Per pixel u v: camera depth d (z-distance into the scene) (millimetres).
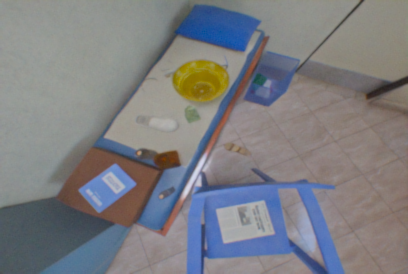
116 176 641
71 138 716
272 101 1324
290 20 934
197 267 487
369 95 1338
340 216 1101
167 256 1052
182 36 966
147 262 1045
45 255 460
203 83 857
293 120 1316
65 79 577
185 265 1036
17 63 444
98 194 618
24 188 628
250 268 1024
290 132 1286
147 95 850
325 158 1220
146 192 635
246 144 1264
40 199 718
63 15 487
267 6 905
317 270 546
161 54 933
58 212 669
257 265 1028
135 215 620
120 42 715
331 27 892
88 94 691
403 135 1260
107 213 610
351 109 1335
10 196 594
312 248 1049
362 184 1160
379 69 1115
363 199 1130
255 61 996
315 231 513
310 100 1367
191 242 510
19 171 581
